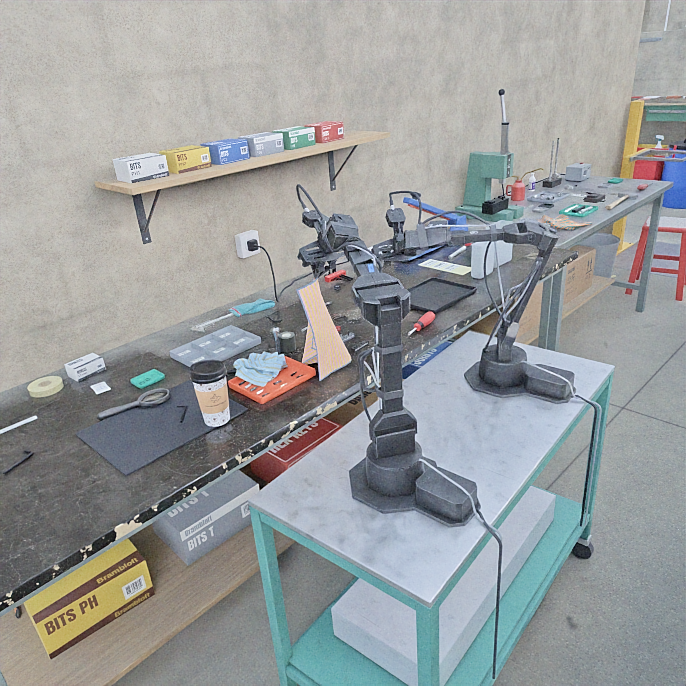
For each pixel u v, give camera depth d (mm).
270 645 1846
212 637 1886
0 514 1260
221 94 2003
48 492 1313
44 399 1683
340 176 2499
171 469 1355
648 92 7463
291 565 2123
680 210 5762
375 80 2501
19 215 1657
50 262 1748
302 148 2098
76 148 1718
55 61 1623
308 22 2181
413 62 2639
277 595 1452
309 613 1939
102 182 1747
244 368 1704
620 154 4571
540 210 3102
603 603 1903
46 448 1466
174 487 1297
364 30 2385
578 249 3630
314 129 2173
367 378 1672
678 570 1999
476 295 2149
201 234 2087
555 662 1737
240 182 2148
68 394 1699
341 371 1711
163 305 2053
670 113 6784
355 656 1551
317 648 1579
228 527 1984
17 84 1574
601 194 3230
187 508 1939
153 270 1991
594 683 1677
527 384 1636
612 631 1814
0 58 1533
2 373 1734
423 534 1202
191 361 1825
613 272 4443
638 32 4217
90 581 1696
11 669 1629
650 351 3336
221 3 1921
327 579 2056
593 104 4017
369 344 1854
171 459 1389
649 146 7488
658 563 2030
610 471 2459
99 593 1683
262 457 2202
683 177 5672
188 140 1960
